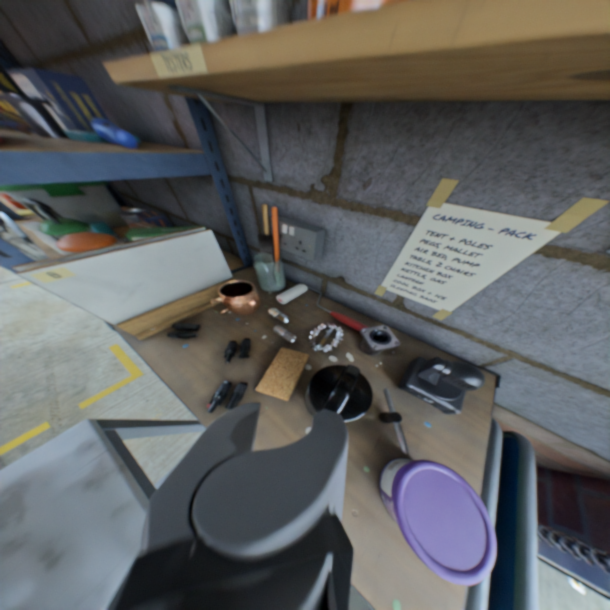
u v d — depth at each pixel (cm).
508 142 18.6
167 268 37.5
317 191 34.0
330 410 17.7
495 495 31.2
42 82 38.1
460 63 10.5
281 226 41.4
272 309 46.9
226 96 25.1
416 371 35.1
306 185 34.4
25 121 41.7
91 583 18.4
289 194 38.0
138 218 75.3
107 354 122.1
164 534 5.5
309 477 8.0
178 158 35.9
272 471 8.2
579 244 20.7
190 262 40.2
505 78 12.0
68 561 19.2
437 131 20.7
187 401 32.0
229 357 37.2
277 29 12.1
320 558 6.0
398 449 28.8
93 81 47.9
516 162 19.2
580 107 15.4
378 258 36.7
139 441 89.6
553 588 66.3
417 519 18.9
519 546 27.9
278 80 16.6
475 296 31.2
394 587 19.8
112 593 18.1
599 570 38.1
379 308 46.9
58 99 40.2
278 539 5.8
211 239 40.4
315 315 49.6
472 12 8.2
